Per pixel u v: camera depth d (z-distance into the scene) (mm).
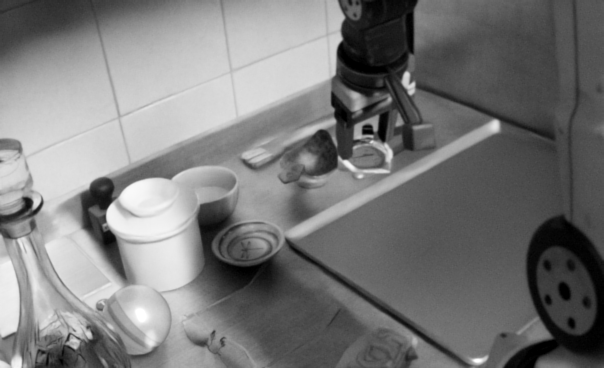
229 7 1026
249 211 1023
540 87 1019
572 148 349
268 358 793
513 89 1067
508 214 907
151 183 907
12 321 879
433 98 1201
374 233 926
